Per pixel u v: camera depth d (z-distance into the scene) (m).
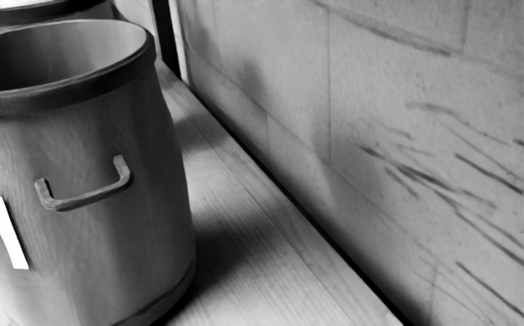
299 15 0.679
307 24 0.666
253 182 0.744
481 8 0.398
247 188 0.732
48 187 0.388
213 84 1.149
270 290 0.556
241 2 0.858
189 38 1.233
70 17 0.639
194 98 1.028
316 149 0.745
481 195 0.456
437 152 0.495
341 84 0.627
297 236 0.631
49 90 0.367
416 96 0.501
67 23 0.526
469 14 0.415
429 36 0.462
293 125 0.799
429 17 0.454
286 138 0.841
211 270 0.590
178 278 0.522
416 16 0.469
